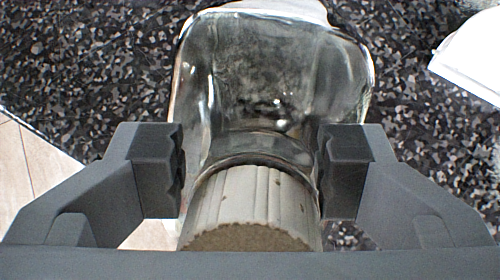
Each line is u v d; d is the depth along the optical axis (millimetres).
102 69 340
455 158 306
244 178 92
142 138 92
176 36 340
